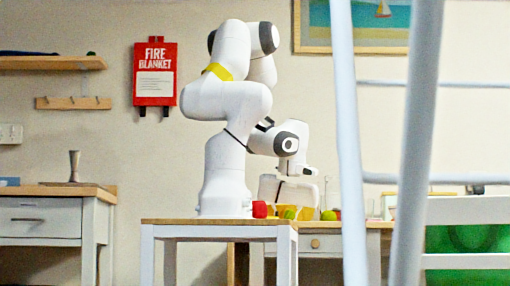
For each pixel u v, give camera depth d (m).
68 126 4.173
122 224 4.123
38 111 4.182
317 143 4.149
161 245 4.111
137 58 4.167
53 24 4.224
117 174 4.147
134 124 4.170
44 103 4.170
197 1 4.225
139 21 4.219
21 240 3.696
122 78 4.193
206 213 2.782
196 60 4.196
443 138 4.143
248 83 2.911
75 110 4.180
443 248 2.960
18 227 3.699
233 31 3.046
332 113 4.162
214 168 2.874
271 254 3.343
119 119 4.173
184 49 4.202
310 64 4.187
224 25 3.076
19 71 4.203
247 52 3.032
